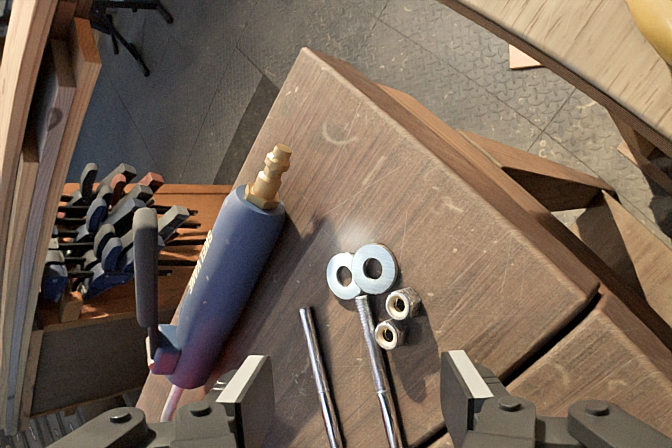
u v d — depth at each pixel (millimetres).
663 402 102
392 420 163
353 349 182
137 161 2361
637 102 106
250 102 1621
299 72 198
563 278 124
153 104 2205
